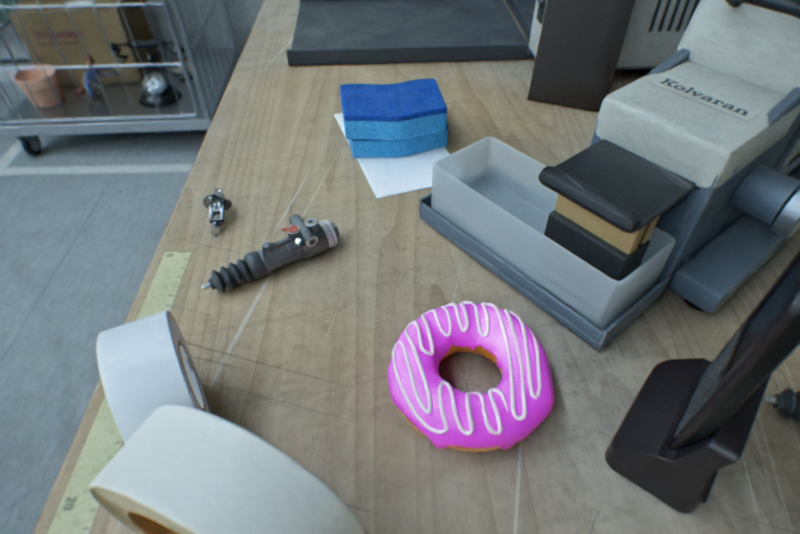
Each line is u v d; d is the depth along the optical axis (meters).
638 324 0.385
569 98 0.606
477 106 0.614
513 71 0.679
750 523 0.287
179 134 2.276
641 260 0.360
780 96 0.354
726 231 0.412
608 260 0.347
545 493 0.298
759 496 0.297
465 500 0.296
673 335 0.378
